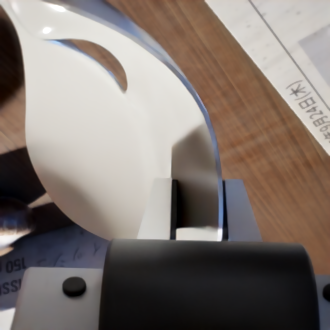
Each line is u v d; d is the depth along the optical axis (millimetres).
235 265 173
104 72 292
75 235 505
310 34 397
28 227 453
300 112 448
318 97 440
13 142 434
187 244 181
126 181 326
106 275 170
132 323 164
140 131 301
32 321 187
